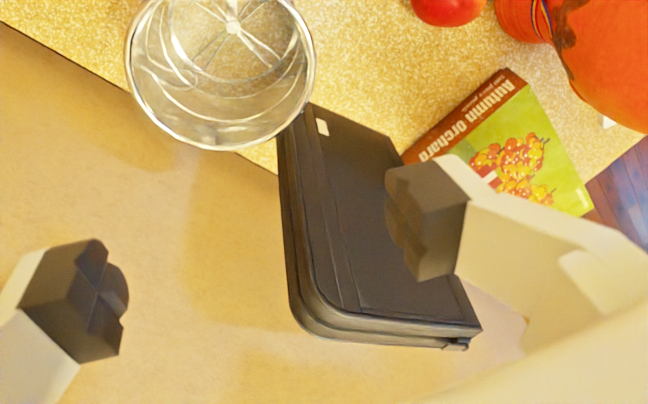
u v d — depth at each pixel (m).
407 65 0.360
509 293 0.060
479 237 0.059
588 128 0.460
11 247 0.187
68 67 0.319
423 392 0.385
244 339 0.274
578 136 0.467
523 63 0.376
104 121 0.313
